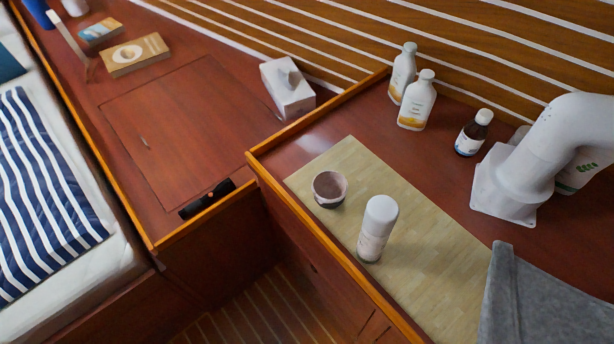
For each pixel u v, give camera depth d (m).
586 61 0.629
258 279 1.406
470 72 0.805
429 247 0.642
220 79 1.195
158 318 1.035
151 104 1.128
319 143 0.803
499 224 0.668
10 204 0.832
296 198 0.715
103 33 1.343
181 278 0.969
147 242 0.797
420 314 0.573
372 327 0.767
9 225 0.808
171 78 1.205
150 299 0.929
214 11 1.225
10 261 0.758
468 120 0.835
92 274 0.791
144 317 0.972
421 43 0.824
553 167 0.551
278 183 0.739
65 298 0.764
